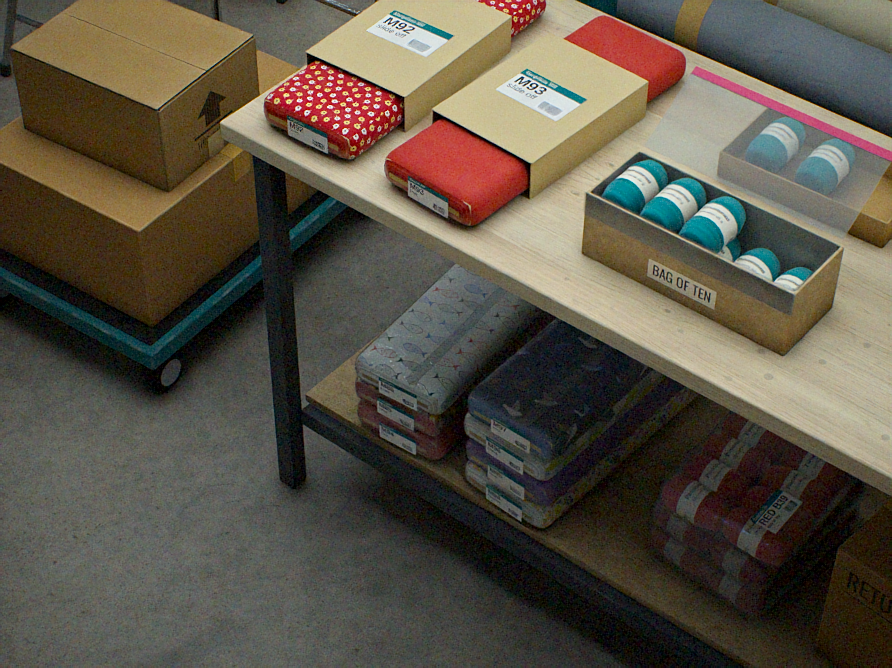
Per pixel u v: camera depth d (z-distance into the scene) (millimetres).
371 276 4167
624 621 3251
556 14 3326
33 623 3447
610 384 3248
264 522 3631
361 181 2971
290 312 3393
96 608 3473
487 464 3310
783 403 2609
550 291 2779
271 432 3810
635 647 3414
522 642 3421
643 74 3082
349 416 3540
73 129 3751
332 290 4132
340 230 4284
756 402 2610
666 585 3242
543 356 3295
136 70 3650
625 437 3383
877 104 3231
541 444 3160
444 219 2902
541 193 2951
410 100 3033
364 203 2946
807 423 2580
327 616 3463
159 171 3670
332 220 4310
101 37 3733
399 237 4267
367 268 4187
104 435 3801
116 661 3384
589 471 3363
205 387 3905
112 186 3712
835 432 2568
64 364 3954
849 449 2544
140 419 3835
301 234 4033
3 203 3853
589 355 3297
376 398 3427
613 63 3102
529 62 3087
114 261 3727
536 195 2947
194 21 3778
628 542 3313
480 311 3477
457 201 2851
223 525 3625
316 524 3628
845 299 2770
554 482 3256
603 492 3401
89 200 3679
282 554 3572
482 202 2851
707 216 2700
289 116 3008
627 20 3508
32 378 3922
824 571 3267
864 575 2940
